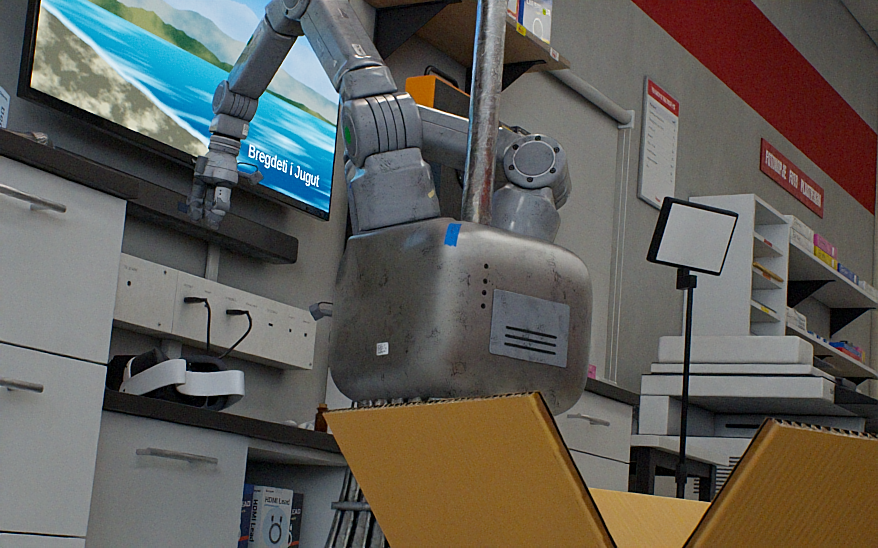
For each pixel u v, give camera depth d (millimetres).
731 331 5636
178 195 3114
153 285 3064
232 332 3279
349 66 2573
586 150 5006
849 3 7657
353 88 2545
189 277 3160
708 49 6028
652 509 1621
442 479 1193
